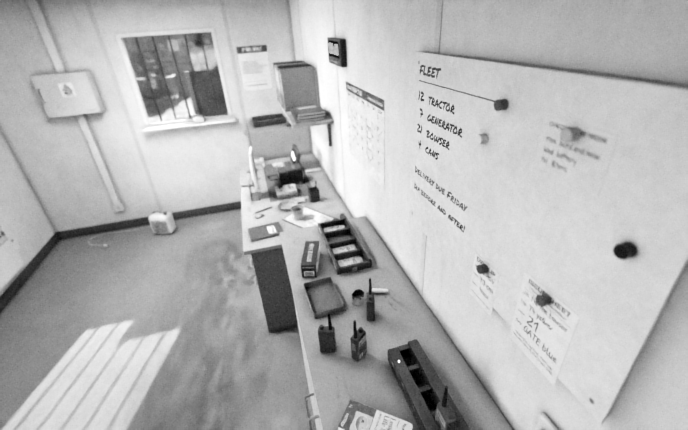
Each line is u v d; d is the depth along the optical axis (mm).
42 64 3101
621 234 558
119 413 2037
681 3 453
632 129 514
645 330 549
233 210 4204
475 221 948
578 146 604
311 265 1593
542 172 692
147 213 3957
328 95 2491
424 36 1082
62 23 3013
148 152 3670
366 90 1690
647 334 547
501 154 799
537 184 710
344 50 1881
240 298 2840
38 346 2512
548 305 741
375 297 1486
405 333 1309
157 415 2014
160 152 3702
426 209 1227
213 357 2347
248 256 3351
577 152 608
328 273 1644
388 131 1510
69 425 1990
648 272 528
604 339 624
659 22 480
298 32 3206
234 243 3564
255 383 2160
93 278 3179
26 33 2978
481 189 896
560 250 684
